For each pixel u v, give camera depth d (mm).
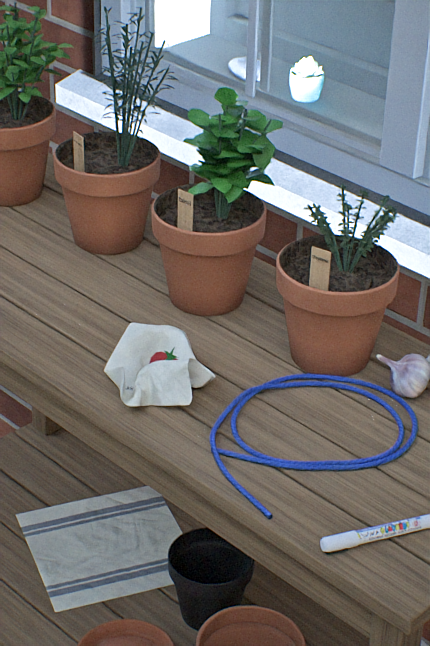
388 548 1448
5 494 2358
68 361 1733
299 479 1544
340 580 1415
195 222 1817
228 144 1808
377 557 1435
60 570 2197
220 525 1570
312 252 1642
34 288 1883
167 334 1707
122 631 2068
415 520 1465
